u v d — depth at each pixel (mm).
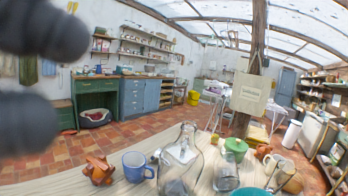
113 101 2093
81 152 1095
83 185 232
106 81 1729
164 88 3443
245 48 4008
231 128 2637
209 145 630
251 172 410
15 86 631
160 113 2975
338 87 1024
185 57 4434
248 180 364
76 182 228
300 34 1299
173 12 2507
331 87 1312
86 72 1678
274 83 3931
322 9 466
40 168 533
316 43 1108
